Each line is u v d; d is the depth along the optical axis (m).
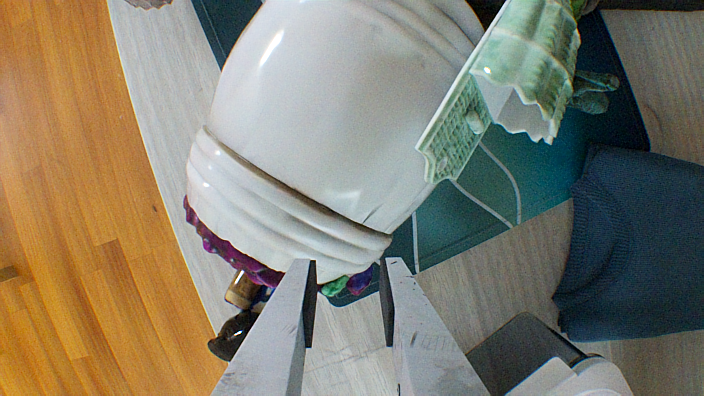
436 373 0.089
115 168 1.092
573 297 0.330
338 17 0.154
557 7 0.142
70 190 1.091
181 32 0.307
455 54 0.166
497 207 0.330
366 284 0.223
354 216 0.176
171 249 1.121
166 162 0.317
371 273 0.225
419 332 0.105
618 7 0.280
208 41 0.308
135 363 1.149
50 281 1.113
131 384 1.155
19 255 1.100
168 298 1.134
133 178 1.097
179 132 0.315
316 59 0.154
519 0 0.148
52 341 1.131
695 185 0.318
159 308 1.135
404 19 0.155
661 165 0.314
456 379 0.087
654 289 0.330
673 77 0.328
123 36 0.305
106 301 1.127
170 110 0.313
